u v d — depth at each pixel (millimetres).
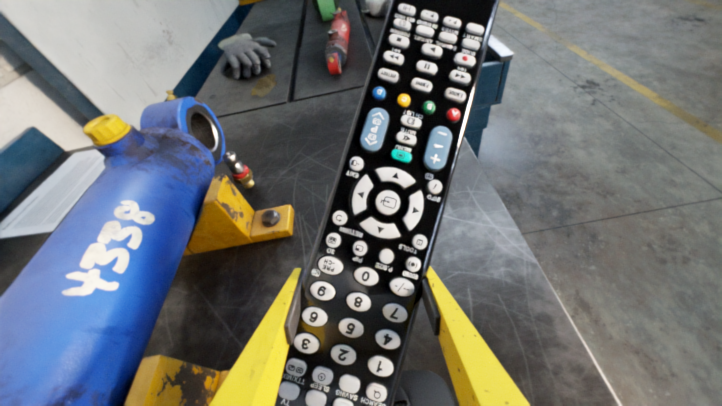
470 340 79
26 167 401
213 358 200
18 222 347
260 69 684
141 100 586
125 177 194
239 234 250
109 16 546
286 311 95
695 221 1106
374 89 117
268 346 80
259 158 352
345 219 110
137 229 177
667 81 1702
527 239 1175
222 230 243
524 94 1859
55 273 145
